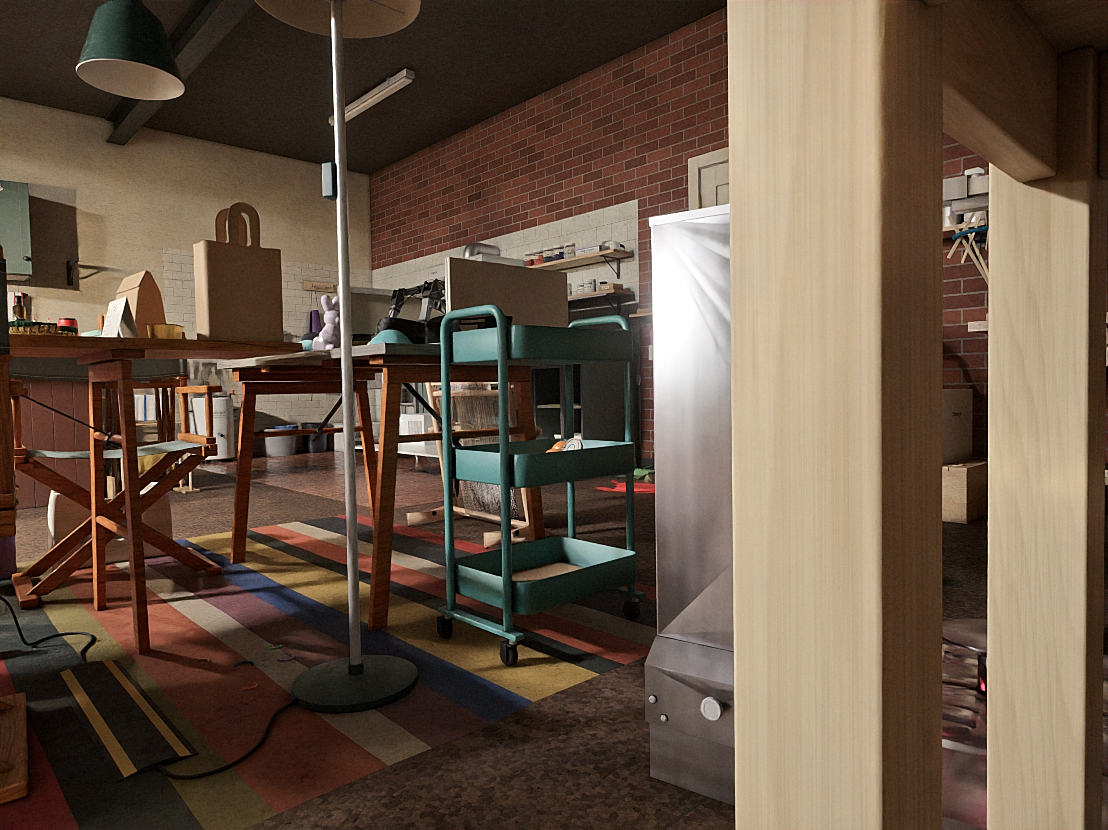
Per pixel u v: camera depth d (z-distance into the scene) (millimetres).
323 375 2770
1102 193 448
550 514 3439
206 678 1537
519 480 1554
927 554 244
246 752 1217
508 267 4251
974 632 1072
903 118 224
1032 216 446
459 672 1543
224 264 1853
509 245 6063
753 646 253
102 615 1991
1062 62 432
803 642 239
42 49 4815
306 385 2742
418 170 7040
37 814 1048
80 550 2202
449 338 1720
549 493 4119
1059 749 447
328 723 1318
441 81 5435
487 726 1295
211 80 5341
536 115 5752
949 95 309
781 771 247
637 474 4866
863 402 221
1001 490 464
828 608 232
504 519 1558
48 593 2151
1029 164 411
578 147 5421
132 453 1708
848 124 221
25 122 5664
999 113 352
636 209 5029
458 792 1085
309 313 7307
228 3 3930
